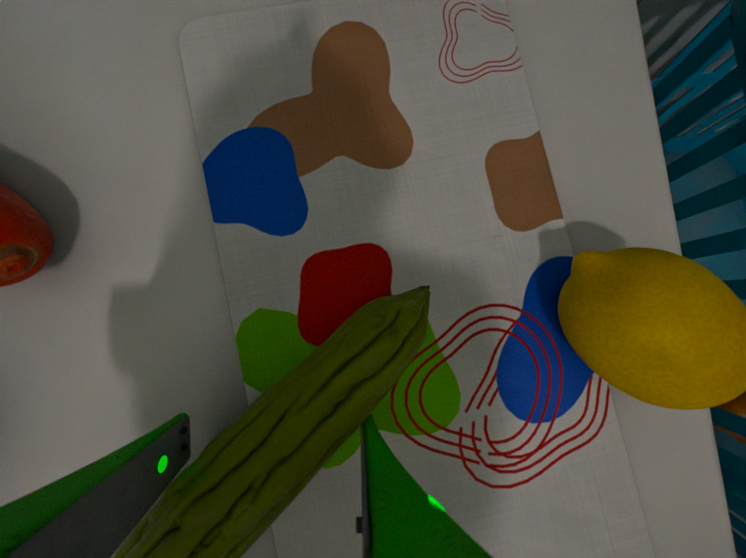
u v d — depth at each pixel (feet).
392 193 0.500
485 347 0.488
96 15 0.506
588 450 0.484
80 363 0.463
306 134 0.500
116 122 0.494
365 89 0.511
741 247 0.691
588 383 0.493
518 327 0.494
